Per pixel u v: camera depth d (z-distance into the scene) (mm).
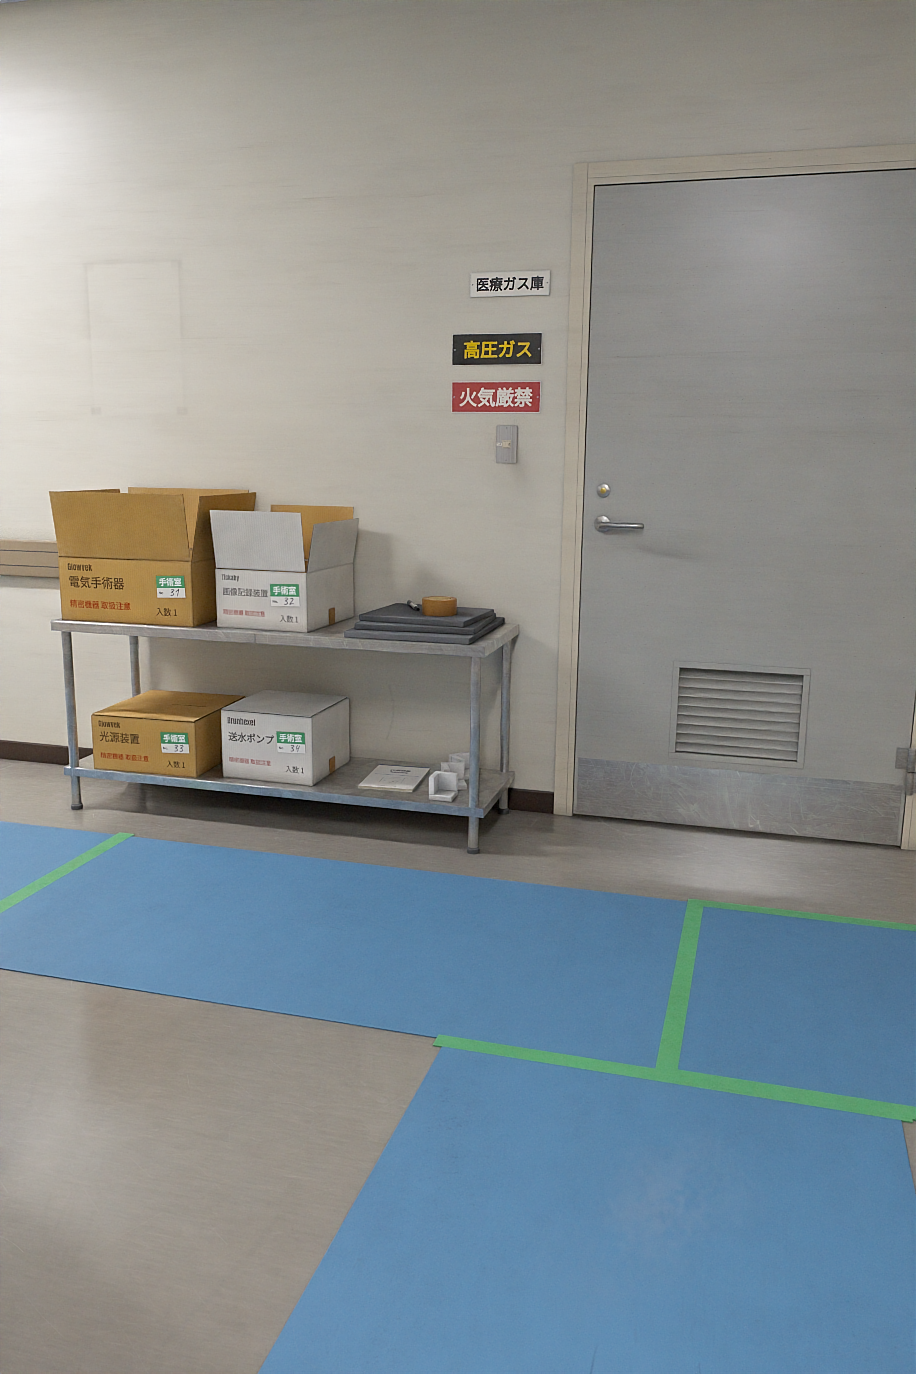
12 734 4363
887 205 3164
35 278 3952
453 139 3464
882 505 3322
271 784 3594
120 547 3538
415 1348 1522
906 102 3109
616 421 3487
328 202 3611
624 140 3329
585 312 3447
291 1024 2384
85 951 2712
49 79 3792
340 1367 1488
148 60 3684
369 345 3666
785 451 3367
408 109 3484
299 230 3655
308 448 3794
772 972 2645
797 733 3550
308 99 3564
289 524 3372
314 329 3707
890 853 3460
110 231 3839
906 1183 1880
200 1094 2121
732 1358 1511
